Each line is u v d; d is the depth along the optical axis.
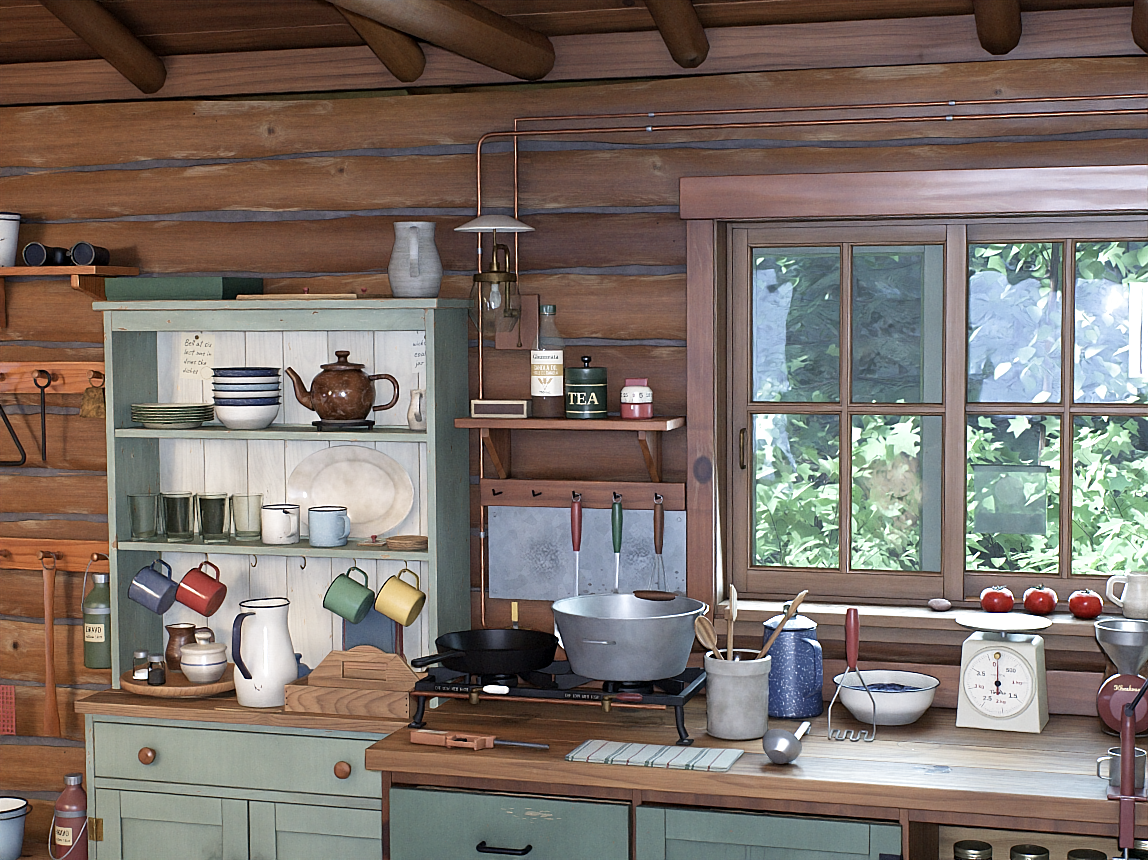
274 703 3.785
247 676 3.765
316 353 4.001
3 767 4.332
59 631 4.271
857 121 3.633
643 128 3.760
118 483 3.962
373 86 4.029
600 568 3.859
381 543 3.860
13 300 4.244
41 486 4.251
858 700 3.490
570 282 3.855
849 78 3.654
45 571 4.190
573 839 3.269
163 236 4.117
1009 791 3.021
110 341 3.929
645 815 3.227
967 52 3.656
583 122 3.817
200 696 3.890
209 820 3.809
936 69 3.611
